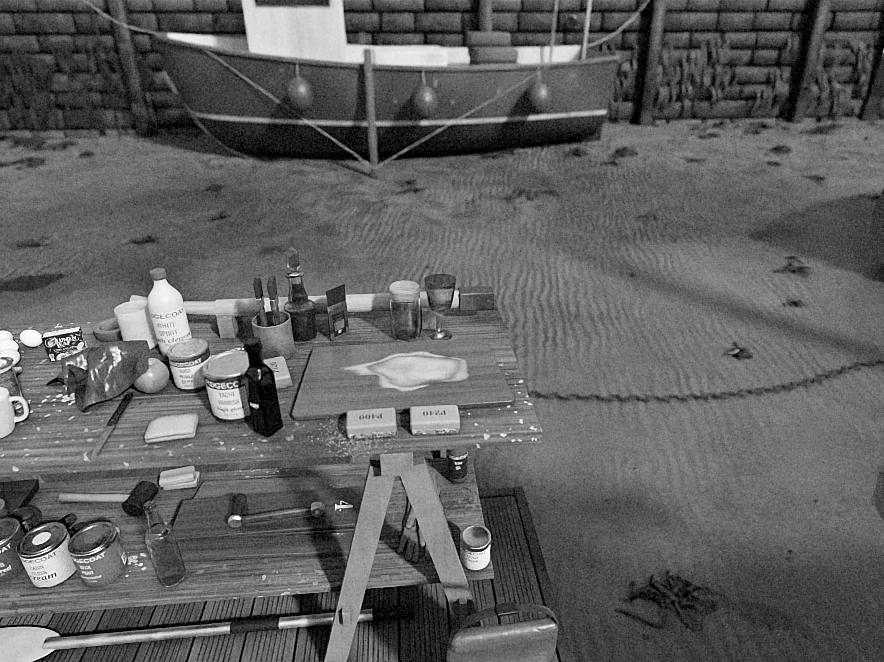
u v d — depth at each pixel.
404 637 1.623
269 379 1.136
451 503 1.720
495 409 1.262
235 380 1.174
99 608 1.427
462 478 1.790
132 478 1.821
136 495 1.673
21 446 1.155
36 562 1.418
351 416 1.189
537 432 1.196
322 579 1.483
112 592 1.451
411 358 1.431
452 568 1.405
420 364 1.405
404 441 1.176
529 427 1.204
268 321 1.487
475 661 1.247
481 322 1.639
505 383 1.330
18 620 1.674
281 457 1.167
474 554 1.472
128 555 1.553
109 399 1.305
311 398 1.278
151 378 1.287
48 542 1.443
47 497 1.748
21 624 1.662
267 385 1.135
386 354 1.451
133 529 1.635
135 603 1.431
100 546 1.430
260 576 1.492
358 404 1.257
